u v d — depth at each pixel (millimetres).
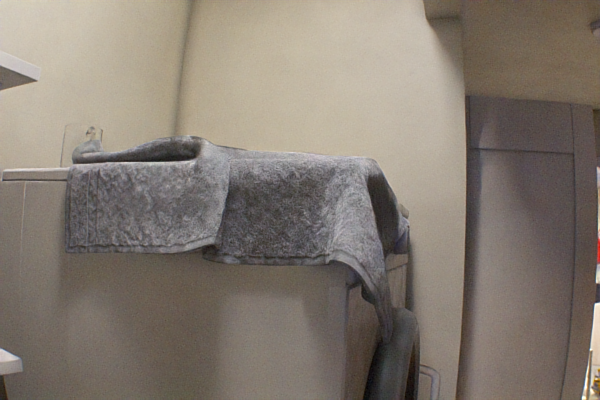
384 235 578
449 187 1048
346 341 432
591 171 1129
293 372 441
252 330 460
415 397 847
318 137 1159
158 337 491
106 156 554
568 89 2409
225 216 480
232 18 1285
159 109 1211
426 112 1086
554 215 1132
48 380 539
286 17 1232
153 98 1182
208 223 450
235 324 466
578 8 1513
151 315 497
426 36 1109
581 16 1569
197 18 1323
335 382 428
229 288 473
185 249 455
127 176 523
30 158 789
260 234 465
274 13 1245
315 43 1195
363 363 521
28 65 465
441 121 1073
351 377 457
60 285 546
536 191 1144
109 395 504
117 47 1027
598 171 4934
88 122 948
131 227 506
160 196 499
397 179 1087
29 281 567
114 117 1034
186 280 489
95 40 950
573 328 1082
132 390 494
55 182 569
